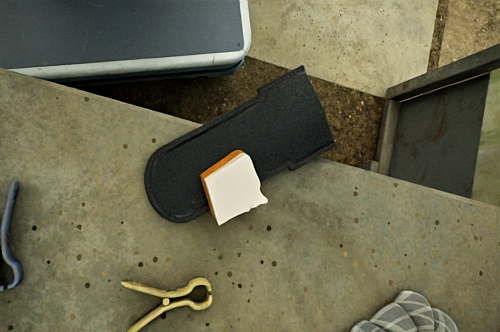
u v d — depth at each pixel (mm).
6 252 319
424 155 1066
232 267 362
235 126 360
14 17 858
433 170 1022
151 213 351
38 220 335
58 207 338
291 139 367
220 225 362
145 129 353
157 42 910
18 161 334
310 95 372
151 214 351
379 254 389
